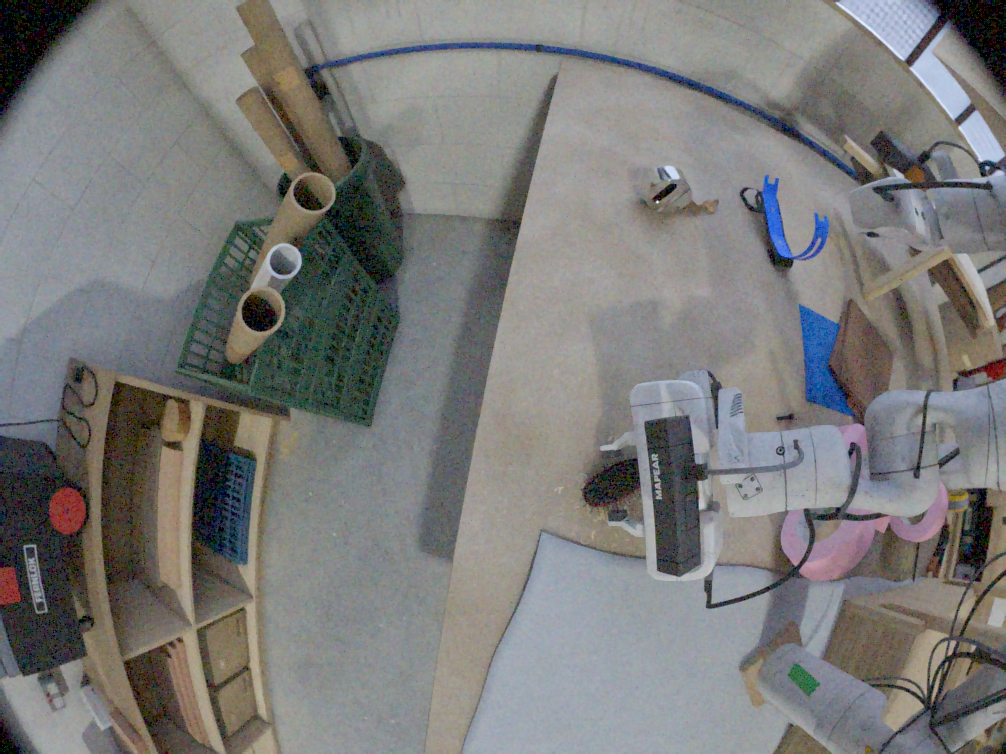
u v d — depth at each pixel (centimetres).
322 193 48.5
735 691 32.1
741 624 33.8
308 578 120.2
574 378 38.6
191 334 63.0
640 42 45.6
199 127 59.5
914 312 41.1
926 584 27.9
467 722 32.8
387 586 120.3
